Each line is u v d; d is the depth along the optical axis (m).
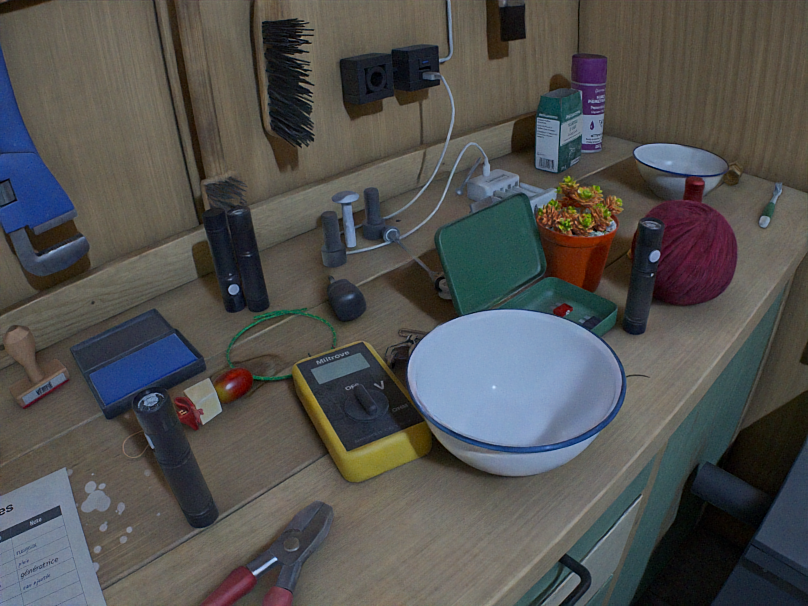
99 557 0.361
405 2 0.766
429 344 0.448
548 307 0.595
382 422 0.426
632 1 0.939
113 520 0.390
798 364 0.975
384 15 0.753
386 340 0.567
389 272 0.680
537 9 0.955
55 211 0.512
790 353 0.981
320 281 0.672
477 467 0.388
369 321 0.597
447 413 0.457
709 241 0.527
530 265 0.604
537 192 0.839
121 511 0.398
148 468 0.436
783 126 0.832
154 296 0.665
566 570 0.514
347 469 0.408
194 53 0.557
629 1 0.944
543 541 0.364
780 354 1.000
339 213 0.814
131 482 0.423
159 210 0.649
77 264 0.601
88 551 0.364
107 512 0.396
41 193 0.496
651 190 0.835
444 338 0.462
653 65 0.970
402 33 0.786
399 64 0.778
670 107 0.982
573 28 1.045
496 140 0.984
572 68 0.956
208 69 0.577
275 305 0.634
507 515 0.385
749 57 0.826
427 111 0.878
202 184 0.627
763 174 0.896
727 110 0.899
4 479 0.422
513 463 0.364
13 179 0.471
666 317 0.569
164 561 0.361
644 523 0.754
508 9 0.828
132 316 0.633
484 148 0.971
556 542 0.364
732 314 0.565
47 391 0.516
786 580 0.633
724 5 0.816
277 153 0.731
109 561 0.359
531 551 0.358
